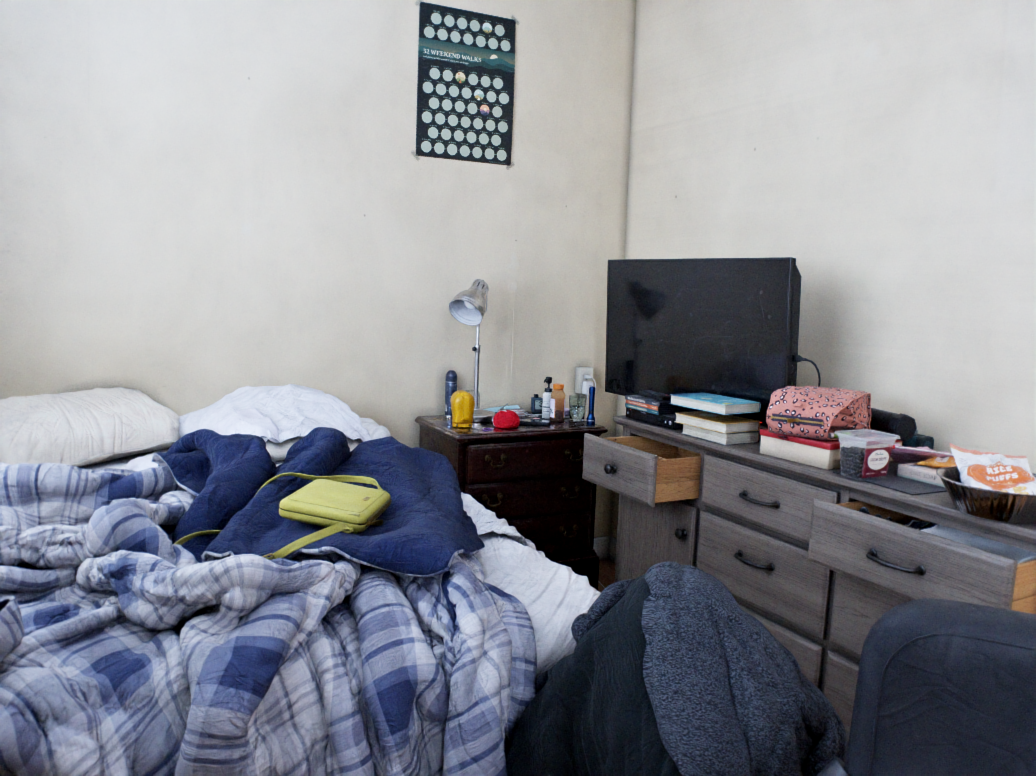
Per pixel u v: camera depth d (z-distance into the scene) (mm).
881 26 2480
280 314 3068
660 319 2922
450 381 3347
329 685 1203
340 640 1317
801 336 2818
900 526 1791
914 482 2009
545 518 3199
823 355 2734
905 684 878
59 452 2406
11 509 1675
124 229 2785
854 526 1896
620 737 1134
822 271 2727
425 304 3328
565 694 1248
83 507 1766
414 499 1810
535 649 1421
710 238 3219
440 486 2007
